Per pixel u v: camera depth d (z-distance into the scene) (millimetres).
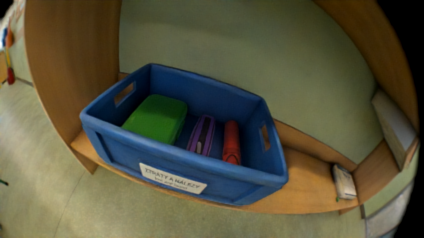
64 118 244
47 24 72
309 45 235
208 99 424
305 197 339
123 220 359
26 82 616
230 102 413
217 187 245
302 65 289
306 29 205
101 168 468
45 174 321
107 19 237
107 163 280
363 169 383
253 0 204
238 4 225
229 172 175
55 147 431
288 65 308
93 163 431
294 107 398
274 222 454
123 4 248
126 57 400
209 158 179
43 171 322
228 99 407
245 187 225
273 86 373
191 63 387
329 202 326
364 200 266
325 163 508
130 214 384
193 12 267
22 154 281
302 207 308
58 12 77
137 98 374
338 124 365
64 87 214
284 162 206
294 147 503
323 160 511
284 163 204
